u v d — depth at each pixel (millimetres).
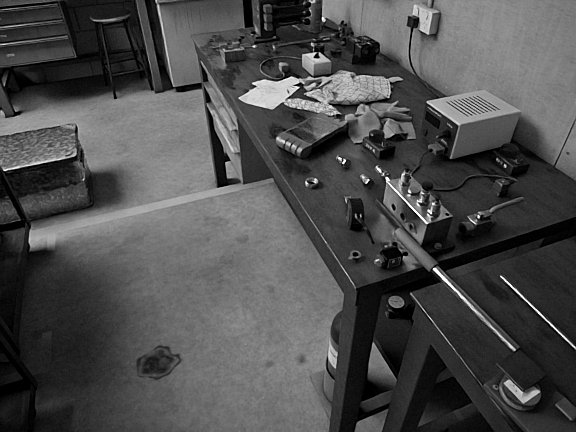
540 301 886
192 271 2158
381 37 1960
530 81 1285
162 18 3328
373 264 967
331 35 2109
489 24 1376
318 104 1554
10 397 1525
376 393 1671
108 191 2665
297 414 1610
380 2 1902
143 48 3951
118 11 3474
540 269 953
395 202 1053
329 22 2312
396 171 1244
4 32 3090
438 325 843
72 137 2481
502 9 1316
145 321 1930
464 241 1022
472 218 1028
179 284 2094
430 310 870
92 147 3059
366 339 1089
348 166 1253
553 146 1265
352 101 1548
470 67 1497
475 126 1226
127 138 3152
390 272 949
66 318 1943
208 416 1606
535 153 1330
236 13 3509
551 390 728
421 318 912
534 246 1421
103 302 2012
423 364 968
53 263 2202
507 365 736
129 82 3910
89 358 1790
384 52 1966
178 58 3552
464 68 1525
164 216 2481
